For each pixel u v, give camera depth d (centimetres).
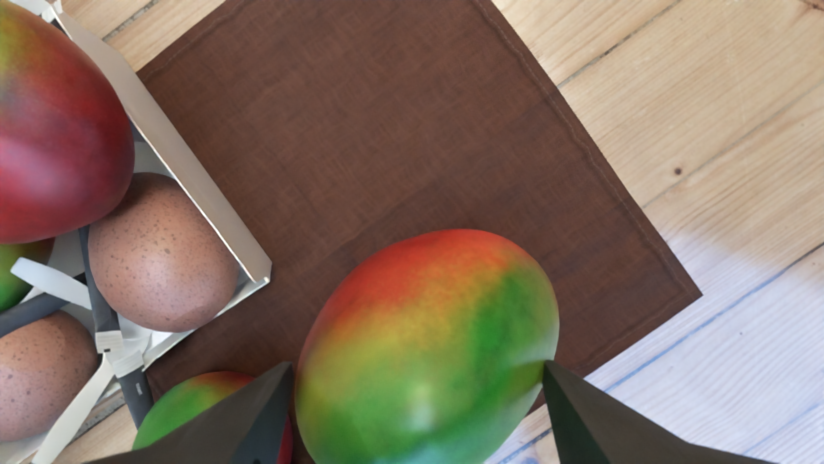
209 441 9.7
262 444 11.0
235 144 26.0
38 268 21.1
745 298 27.0
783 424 27.7
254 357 27.1
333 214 26.4
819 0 25.5
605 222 26.5
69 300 22.5
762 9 25.6
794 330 27.2
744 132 26.2
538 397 27.4
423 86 25.7
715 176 26.4
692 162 26.3
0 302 20.6
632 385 27.5
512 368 12.3
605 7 25.5
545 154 26.1
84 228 23.6
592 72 25.8
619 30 25.6
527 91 25.8
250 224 26.4
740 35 25.7
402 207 26.3
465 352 11.7
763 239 26.7
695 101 26.0
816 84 25.9
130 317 21.4
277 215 26.4
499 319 12.6
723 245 26.7
